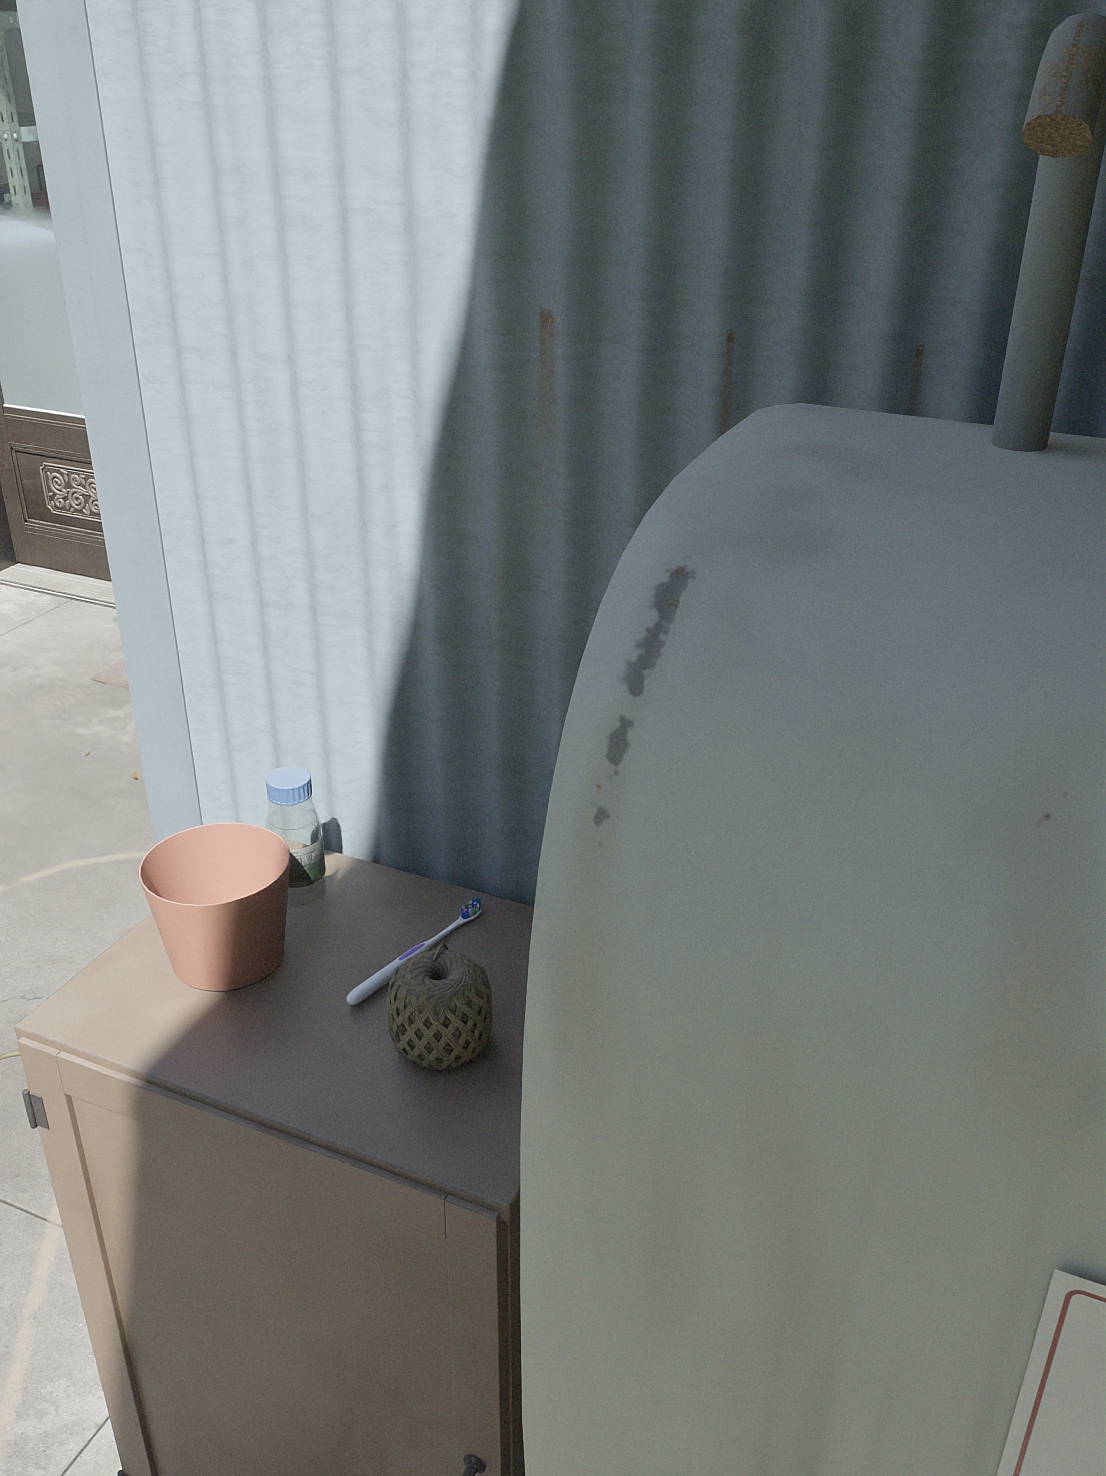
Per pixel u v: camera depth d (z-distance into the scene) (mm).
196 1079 1128
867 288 974
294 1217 1137
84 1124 1211
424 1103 1106
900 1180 557
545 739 1280
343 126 1077
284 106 1090
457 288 1113
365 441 1202
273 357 1218
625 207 1021
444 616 1254
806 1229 589
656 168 991
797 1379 633
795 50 928
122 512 1357
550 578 1191
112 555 1389
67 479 4080
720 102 953
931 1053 533
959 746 522
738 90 942
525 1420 749
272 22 1062
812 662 551
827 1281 597
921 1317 583
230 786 1496
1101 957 500
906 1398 608
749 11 918
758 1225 600
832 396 1025
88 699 3494
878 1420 622
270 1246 1173
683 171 996
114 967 1259
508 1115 1094
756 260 1001
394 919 1328
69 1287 1895
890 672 540
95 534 4126
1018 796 512
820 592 566
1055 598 544
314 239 1142
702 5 941
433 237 1090
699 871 558
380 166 1091
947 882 519
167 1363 1348
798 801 541
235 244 1167
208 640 1413
